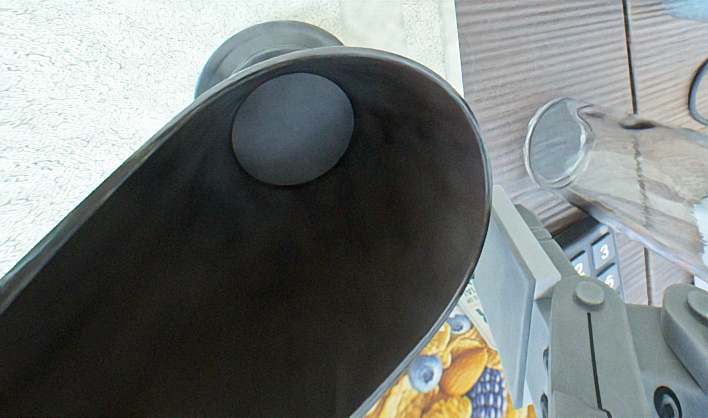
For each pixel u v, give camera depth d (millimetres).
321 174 142
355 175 134
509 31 289
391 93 112
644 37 366
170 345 77
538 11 303
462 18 269
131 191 65
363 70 102
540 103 301
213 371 78
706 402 60
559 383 52
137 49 178
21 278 56
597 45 335
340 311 90
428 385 161
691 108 393
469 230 91
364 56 76
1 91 166
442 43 256
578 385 52
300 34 199
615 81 344
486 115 276
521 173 290
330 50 73
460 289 84
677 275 382
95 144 173
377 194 121
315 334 85
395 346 81
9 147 167
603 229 302
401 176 117
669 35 385
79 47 171
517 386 71
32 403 65
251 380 78
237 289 90
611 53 343
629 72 363
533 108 298
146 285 77
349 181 133
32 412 65
